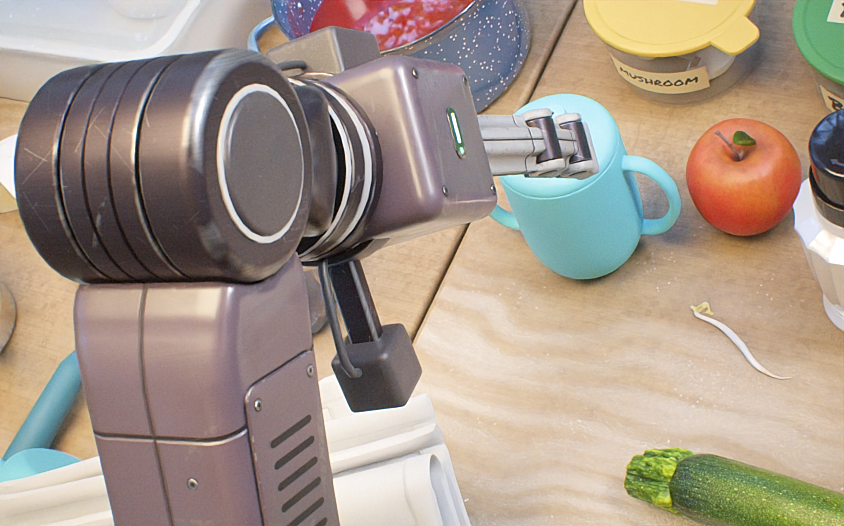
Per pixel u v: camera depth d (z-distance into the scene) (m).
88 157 0.410
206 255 0.406
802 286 0.745
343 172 0.482
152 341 0.424
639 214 0.766
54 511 0.696
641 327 0.764
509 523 0.723
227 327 0.416
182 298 0.421
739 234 0.757
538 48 0.904
